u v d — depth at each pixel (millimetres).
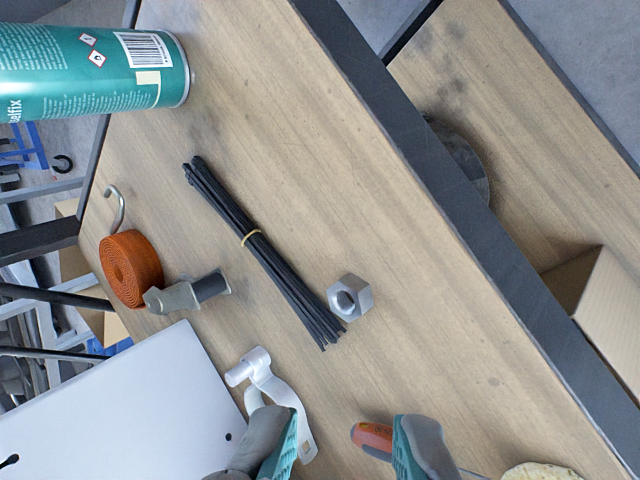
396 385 320
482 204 285
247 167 347
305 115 289
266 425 109
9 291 667
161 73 336
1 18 1999
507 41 672
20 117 282
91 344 2068
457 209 262
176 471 436
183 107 377
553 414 244
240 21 299
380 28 956
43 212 3089
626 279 653
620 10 687
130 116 443
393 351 310
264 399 459
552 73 648
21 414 381
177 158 411
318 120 283
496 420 271
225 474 88
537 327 248
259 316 410
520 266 273
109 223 576
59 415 397
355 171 278
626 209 644
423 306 278
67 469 384
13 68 261
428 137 288
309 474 451
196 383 485
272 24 282
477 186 691
